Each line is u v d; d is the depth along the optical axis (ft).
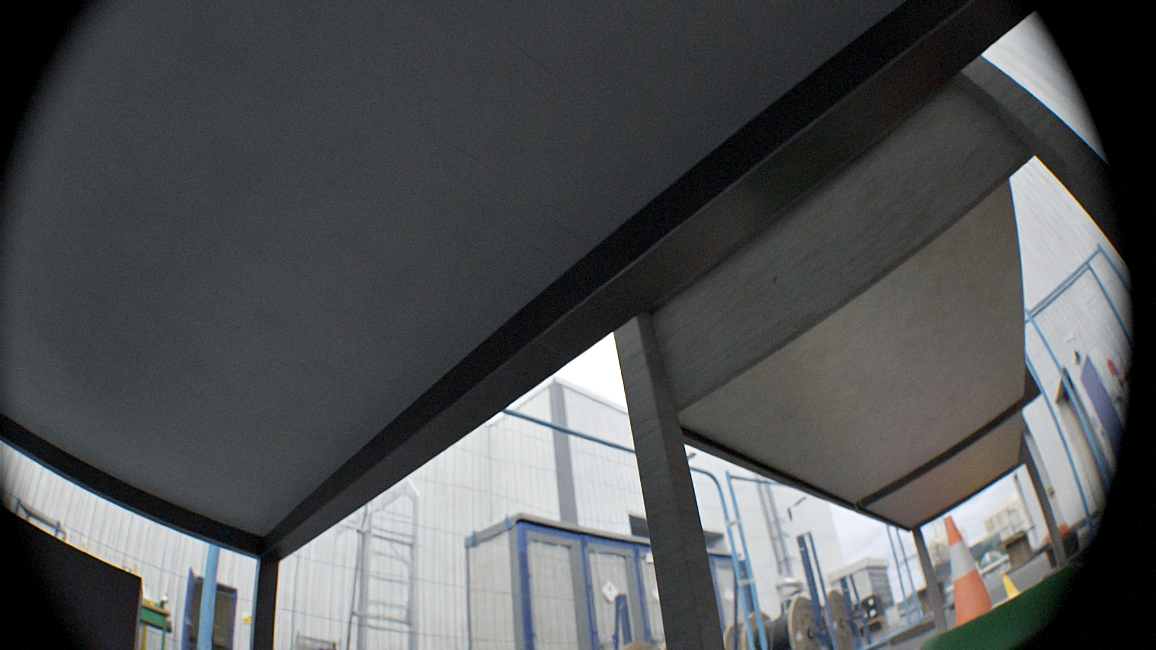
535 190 1.251
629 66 1.014
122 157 0.962
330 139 1.074
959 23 0.719
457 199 1.249
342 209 1.229
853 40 0.936
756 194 1.108
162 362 1.606
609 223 1.347
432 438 1.801
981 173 1.149
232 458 2.196
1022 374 2.229
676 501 1.542
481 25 0.918
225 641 29.092
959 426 2.611
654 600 29.037
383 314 1.532
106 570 1.288
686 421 2.032
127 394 1.748
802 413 2.104
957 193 1.214
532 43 0.960
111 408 1.827
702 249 1.229
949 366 1.986
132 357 1.566
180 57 0.819
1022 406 2.540
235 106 0.955
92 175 0.968
